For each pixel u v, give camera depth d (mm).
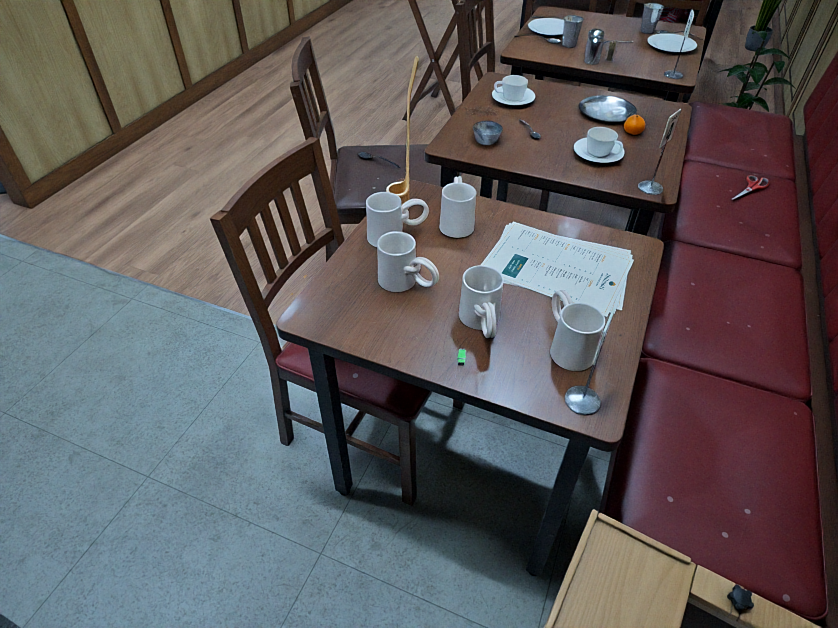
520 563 1589
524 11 3590
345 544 1626
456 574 1568
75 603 1516
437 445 1853
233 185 2919
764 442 1334
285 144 3211
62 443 1858
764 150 2268
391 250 1276
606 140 1665
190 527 1661
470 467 1797
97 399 1981
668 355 1533
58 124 2794
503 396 1062
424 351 1140
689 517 1204
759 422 1374
